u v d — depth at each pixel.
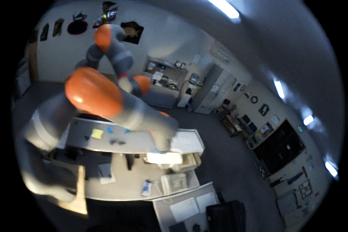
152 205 1.119
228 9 0.584
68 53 1.272
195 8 1.039
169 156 0.533
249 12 0.491
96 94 0.190
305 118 1.328
